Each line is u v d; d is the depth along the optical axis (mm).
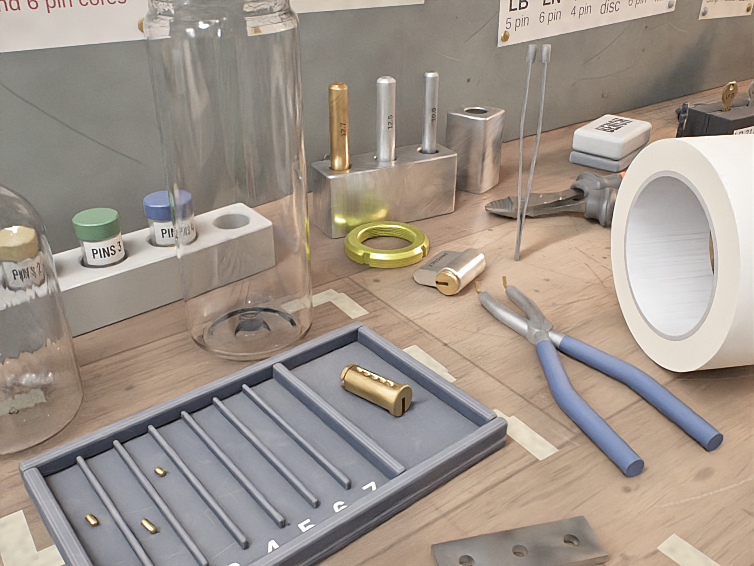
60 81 427
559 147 664
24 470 282
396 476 282
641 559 261
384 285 438
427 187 511
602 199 502
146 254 407
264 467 295
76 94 436
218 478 290
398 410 319
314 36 514
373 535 271
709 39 805
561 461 305
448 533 272
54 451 290
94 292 385
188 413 323
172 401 318
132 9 434
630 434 320
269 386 342
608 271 454
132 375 358
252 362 368
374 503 267
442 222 518
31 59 414
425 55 580
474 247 483
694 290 386
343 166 483
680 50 781
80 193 461
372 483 287
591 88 718
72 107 437
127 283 395
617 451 299
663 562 260
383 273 451
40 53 415
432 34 575
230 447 305
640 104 777
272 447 305
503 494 289
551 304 418
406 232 489
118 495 282
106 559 255
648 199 373
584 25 674
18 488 292
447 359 370
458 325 398
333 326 397
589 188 528
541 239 494
